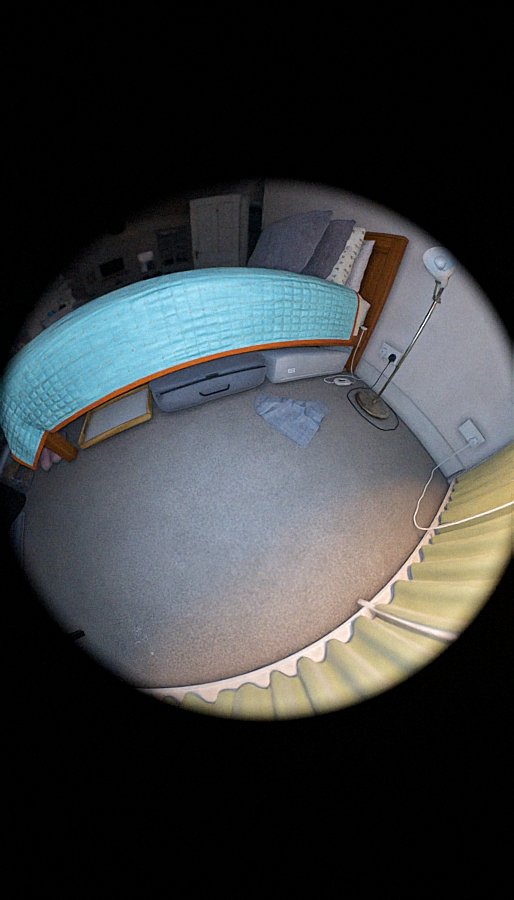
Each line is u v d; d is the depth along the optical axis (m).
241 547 0.445
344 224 0.271
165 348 0.418
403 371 0.717
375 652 0.139
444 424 0.577
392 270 0.395
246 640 0.280
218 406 0.757
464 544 0.201
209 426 0.687
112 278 1.908
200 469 0.577
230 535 0.463
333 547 0.453
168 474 0.554
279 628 0.307
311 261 0.484
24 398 0.185
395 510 0.521
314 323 0.571
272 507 0.522
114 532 0.405
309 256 0.435
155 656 0.195
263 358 0.752
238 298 0.396
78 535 0.356
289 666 0.198
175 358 0.464
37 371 0.186
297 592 0.374
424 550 0.336
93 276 1.505
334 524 0.496
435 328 0.422
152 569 0.368
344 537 0.471
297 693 0.110
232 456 0.616
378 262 0.425
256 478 0.574
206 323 0.422
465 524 0.265
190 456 0.602
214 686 0.144
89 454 0.556
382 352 0.752
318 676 0.133
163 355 0.433
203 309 0.382
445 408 0.547
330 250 0.401
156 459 0.582
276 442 0.664
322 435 0.702
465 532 0.236
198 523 0.473
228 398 0.791
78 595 0.229
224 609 0.333
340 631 0.254
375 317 0.663
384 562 0.412
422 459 0.675
